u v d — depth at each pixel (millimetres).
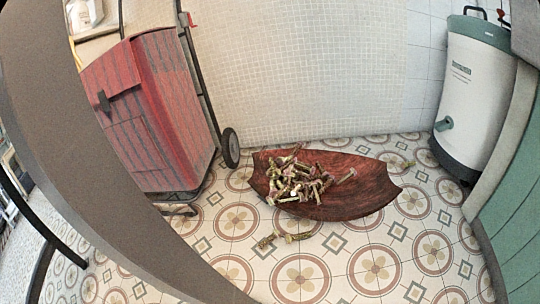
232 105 789
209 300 164
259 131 866
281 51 641
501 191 235
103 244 78
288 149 759
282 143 902
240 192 706
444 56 540
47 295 266
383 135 829
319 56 643
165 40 398
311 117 810
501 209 227
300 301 384
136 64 323
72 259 398
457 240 366
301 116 810
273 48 634
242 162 841
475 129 378
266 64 675
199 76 587
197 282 154
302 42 614
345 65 655
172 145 463
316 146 844
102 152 79
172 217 652
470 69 319
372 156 734
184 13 440
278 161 669
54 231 611
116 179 89
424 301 285
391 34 544
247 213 627
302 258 477
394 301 319
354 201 547
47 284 316
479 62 273
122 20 456
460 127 438
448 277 300
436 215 460
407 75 640
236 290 243
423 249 396
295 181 651
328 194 614
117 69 306
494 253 233
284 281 434
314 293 394
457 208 445
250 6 532
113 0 425
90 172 70
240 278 454
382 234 476
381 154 733
